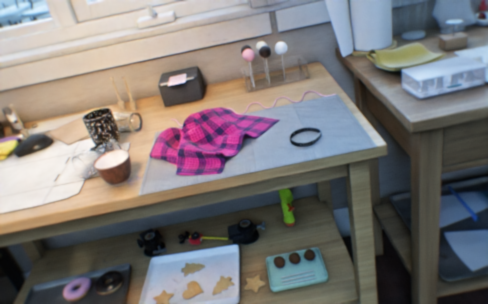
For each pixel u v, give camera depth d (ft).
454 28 3.684
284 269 4.204
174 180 2.891
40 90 4.425
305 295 3.888
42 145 3.766
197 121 3.191
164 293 4.191
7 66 4.263
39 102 4.485
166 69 4.429
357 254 3.413
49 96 4.463
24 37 4.488
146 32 4.218
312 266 4.169
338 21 3.916
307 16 4.247
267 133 3.246
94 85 4.447
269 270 4.224
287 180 3.101
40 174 3.361
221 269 4.369
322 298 3.823
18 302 4.528
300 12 4.223
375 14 3.795
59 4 4.362
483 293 4.524
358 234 3.312
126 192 2.882
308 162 2.807
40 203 2.955
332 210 5.141
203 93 4.319
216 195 3.112
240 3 4.505
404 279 4.877
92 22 4.473
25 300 4.431
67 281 4.637
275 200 5.343
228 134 3.329
